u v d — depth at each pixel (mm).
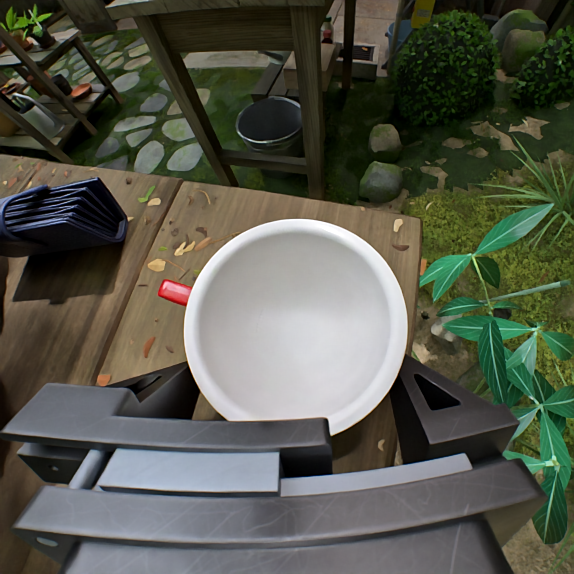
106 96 1502
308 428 54
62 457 52
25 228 137
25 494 115
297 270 149
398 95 994
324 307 154
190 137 1221
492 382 291
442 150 911
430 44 778
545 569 314
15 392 143
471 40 711
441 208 819
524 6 974
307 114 610
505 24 875
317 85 530
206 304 115
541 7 798
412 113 990
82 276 183
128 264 186
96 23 2025
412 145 1002
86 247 186
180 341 158
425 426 72
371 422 131
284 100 938
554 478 219
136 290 175
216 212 201
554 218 544
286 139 852
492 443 70
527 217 337
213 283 118
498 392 277
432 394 89
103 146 1266
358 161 1080
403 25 1436
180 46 512
